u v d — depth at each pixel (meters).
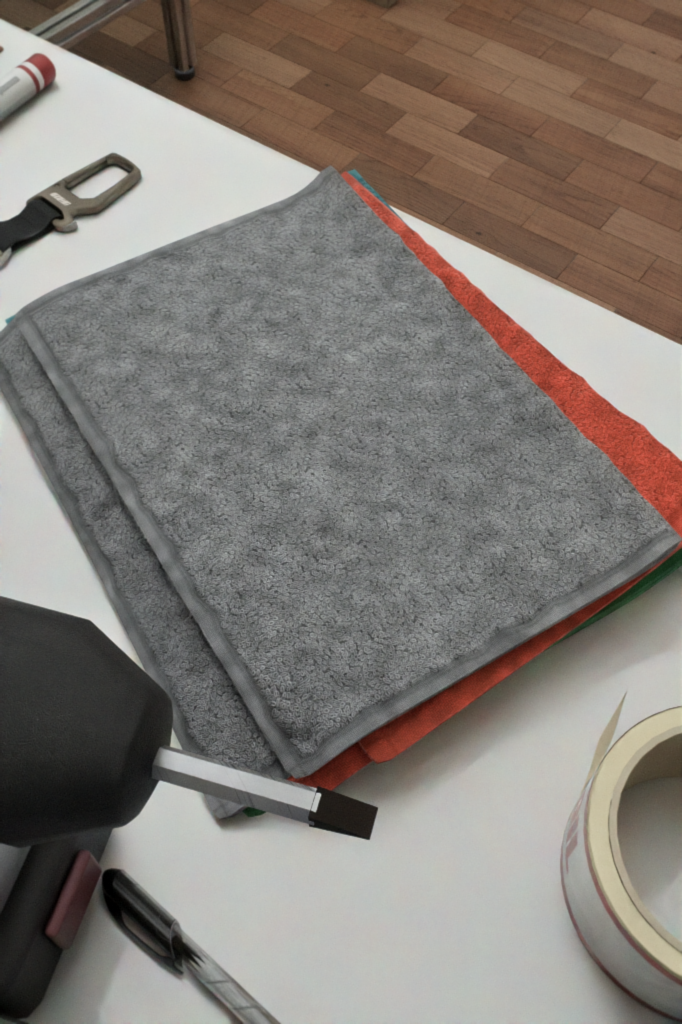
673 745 0.353
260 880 0.362
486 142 1.768
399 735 0.370
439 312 0.467
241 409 0.440
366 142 1.766
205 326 0.467
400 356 0.457
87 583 0.429
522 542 0.403
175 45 1.819
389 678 0.371
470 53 1.914
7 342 0.483
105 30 1.952
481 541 0.403
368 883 0.362
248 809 0.372
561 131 1.785
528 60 1.903
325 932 0.353
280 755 0.364
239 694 0.381
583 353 0.502
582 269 1.594
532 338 0.459
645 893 0.360
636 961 0.315
